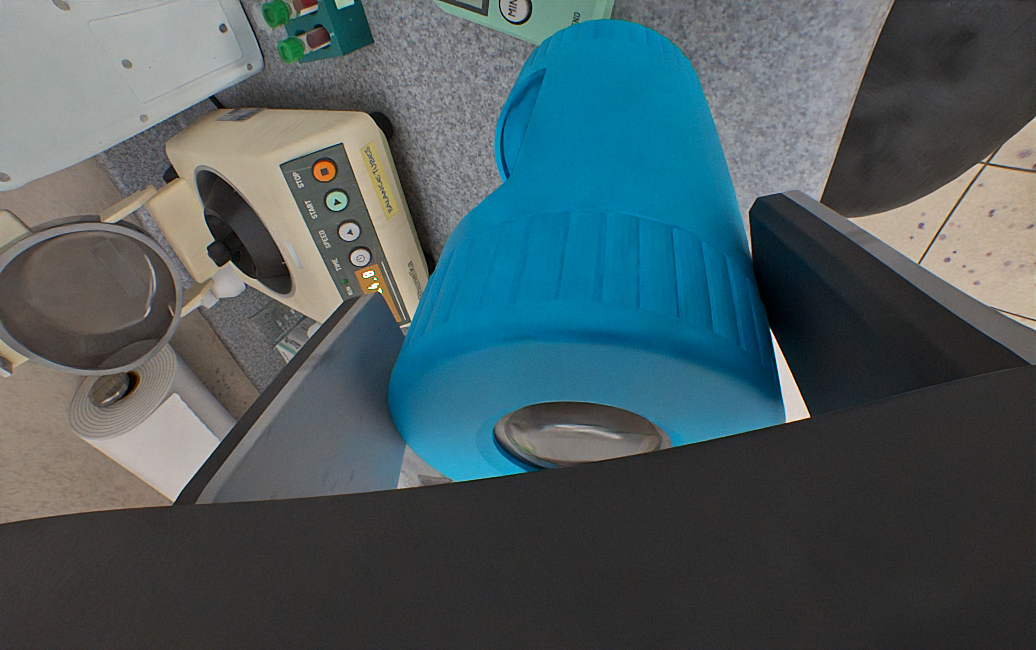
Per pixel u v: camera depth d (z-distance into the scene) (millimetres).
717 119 182
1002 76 298
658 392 59
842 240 51
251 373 695
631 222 63
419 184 319
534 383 62
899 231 929
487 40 215
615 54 104
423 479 884
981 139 327
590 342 54
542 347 56
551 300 55
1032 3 273
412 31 233
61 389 471
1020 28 281
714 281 61
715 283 61
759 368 57
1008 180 750
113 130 250
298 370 66
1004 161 737
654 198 68
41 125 223
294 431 58
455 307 62
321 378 66
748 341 58
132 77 249
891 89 337
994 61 294
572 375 59
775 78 157
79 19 224
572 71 100
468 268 66
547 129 84
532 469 88
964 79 307
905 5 300
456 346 59
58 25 219
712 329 55
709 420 62
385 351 86
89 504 539
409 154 304
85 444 512
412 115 278
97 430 422
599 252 60
